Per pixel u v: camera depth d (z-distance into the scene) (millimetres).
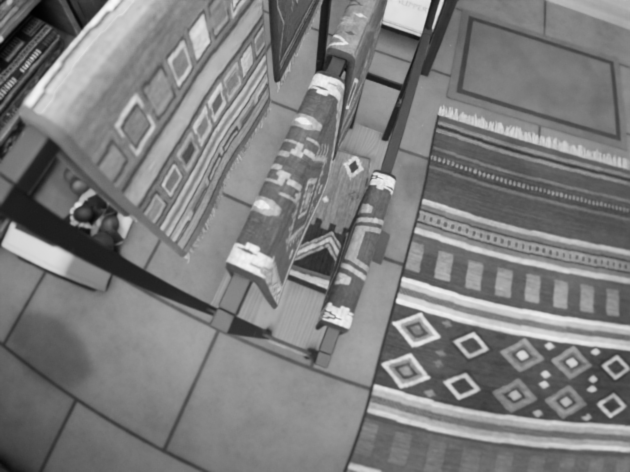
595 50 2036
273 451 892
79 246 309
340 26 670
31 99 256
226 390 992
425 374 1077
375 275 1279
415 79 941
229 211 1363
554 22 2133
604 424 955
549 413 993
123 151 324
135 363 995
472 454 914
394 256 1326
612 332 1165
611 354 1114
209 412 941
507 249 1362
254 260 431
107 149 302
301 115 560
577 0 2268
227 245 1287
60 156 303
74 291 1096
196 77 430
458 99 1761
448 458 906
